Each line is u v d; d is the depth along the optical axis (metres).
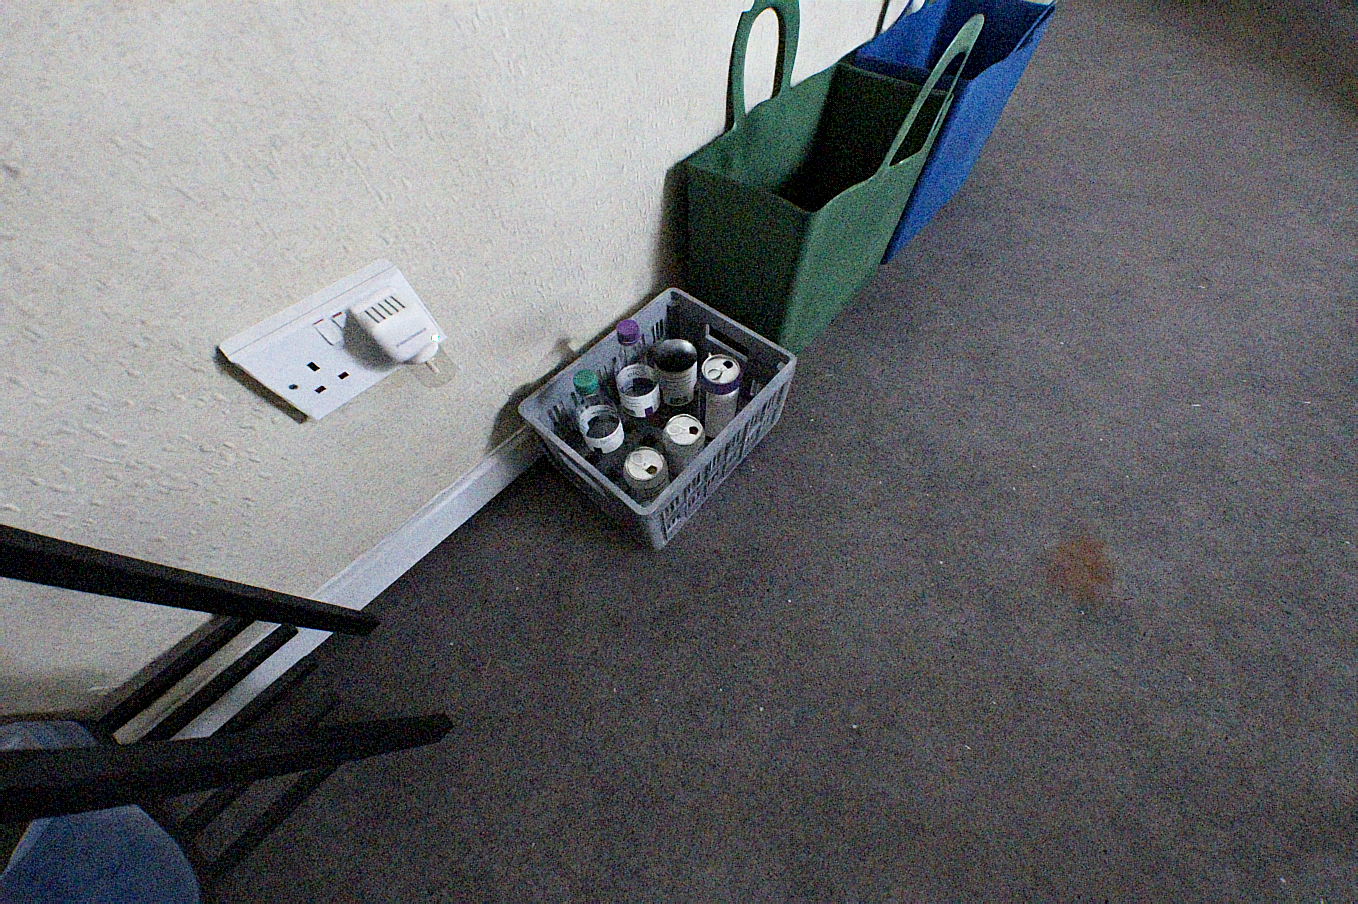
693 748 0.535
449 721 0.552
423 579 0.650
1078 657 0.574
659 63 0.505
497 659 0.592
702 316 0.703
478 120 0.397
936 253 0.995
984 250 0.994
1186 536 0.650
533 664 0.587
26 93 0.226
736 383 0.607
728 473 0.699
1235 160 1.148
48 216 0.256
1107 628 0.591
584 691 0.569
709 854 0.487
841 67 0.734
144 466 0.359
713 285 0.722
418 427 0.539
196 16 0.255
